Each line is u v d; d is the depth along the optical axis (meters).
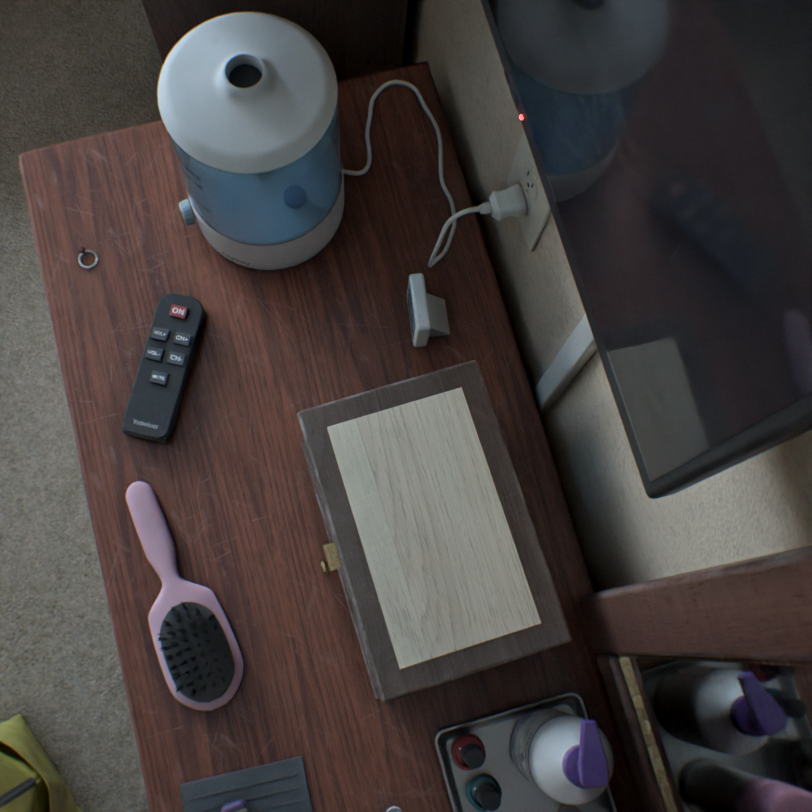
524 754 0.876
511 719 0.971
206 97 0.858
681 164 0.425
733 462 0.469
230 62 0.855
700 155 0.405
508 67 0.637
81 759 1.757
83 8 2.127
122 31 2.117
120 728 1.772
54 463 1.885
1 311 1.955
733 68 0.362
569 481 1.084
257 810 0.943
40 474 1.879
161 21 1.085
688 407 0.485
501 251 1.123
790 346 0.373
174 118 0.858
